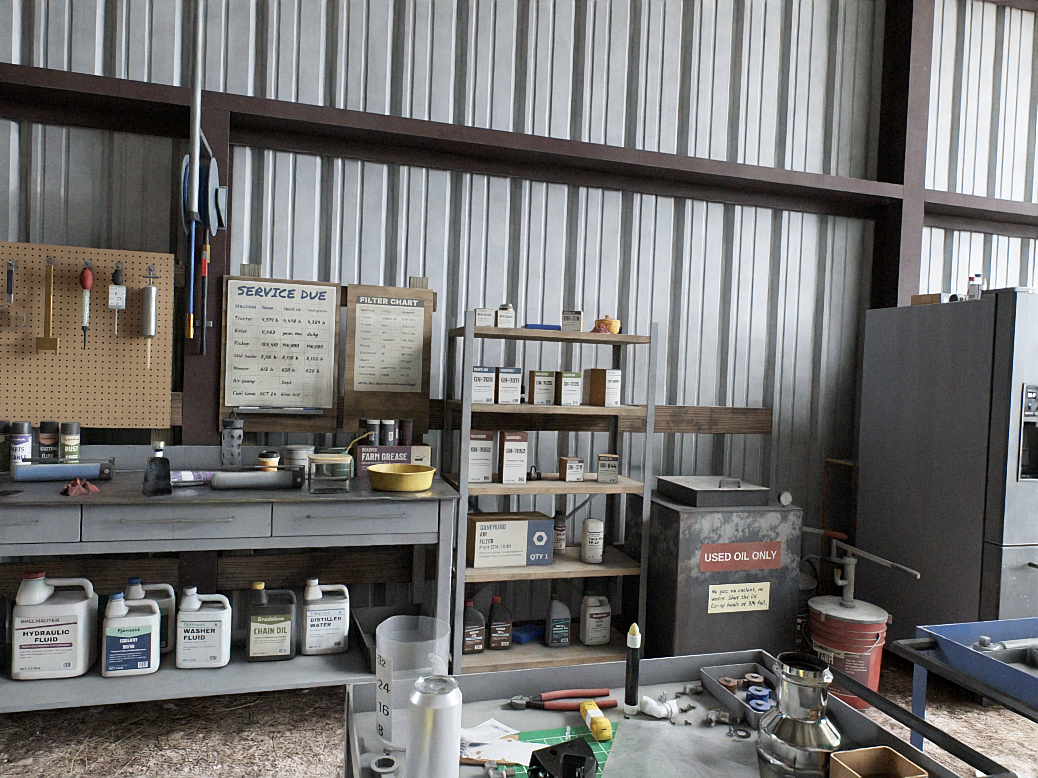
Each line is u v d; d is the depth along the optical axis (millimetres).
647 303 3716
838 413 4075
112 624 2478
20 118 2890
